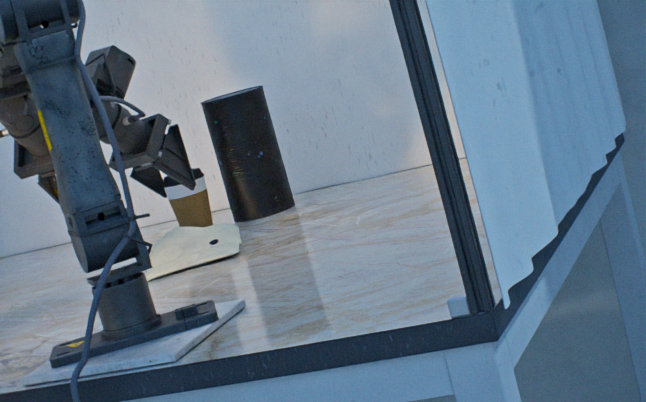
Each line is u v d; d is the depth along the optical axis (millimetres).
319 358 1305
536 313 1429
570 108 1698
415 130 2241
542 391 2414
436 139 1224
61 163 1456
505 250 1309
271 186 2117
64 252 2388
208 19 2308
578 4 1893
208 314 1463
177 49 2346
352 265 1612
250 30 2289
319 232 1893
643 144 2264
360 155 2270
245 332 1421
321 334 1327
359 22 2226
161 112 2379
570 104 1703
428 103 1219
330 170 2303
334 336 1306
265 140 2114
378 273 1530
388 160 2260
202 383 1353
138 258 1491
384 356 1283
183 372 1357
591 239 2327
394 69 2229
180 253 1965
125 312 1458
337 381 1315
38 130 1757
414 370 1287
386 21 2216
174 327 1459
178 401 1379
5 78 1665
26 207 2513
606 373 2370
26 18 1433
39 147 1783
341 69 2249
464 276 1239
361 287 1484
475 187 1219
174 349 1387
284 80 2295
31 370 1512
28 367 1532
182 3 2324
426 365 1282
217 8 2295
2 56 1621
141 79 2378
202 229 2029
